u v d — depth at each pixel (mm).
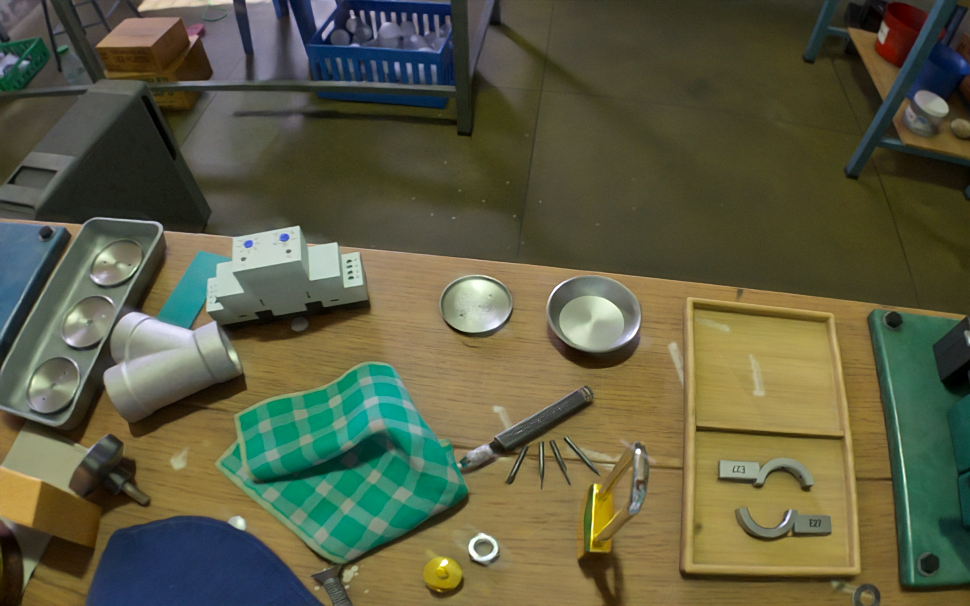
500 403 398
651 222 1544
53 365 405
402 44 1824
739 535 339
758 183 1628
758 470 354
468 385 406
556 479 369
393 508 339
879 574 322
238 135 1759
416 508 339
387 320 434
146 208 1283
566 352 419
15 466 362
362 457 370
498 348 421
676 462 373
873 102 1874
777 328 420
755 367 403
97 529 341
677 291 446
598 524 315
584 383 406
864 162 1583
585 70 1915
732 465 357
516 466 371
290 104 1835
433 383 407
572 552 343
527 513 357
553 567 338
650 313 436
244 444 374
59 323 429
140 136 1199
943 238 1523
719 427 373
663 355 417
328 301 424
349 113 1799
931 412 370
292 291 405
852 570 313
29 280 439
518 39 2021
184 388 376
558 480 368
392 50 1628
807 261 1473
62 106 1916
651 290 447
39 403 387
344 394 389
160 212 1337
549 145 1705
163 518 350
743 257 1480
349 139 1731
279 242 387
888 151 1727
